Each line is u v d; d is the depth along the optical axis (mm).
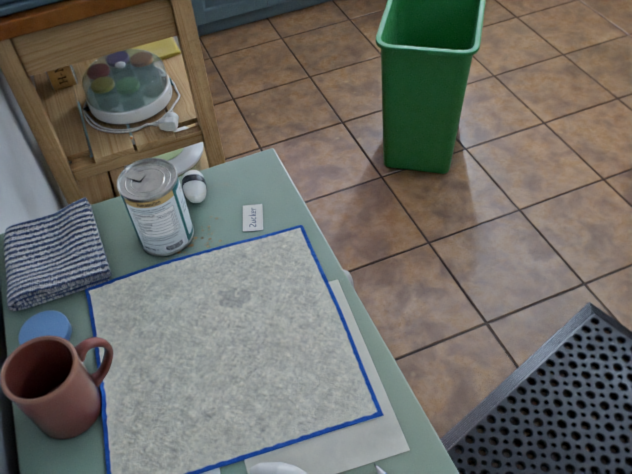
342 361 728
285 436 674
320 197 2144
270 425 684
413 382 1669
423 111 1979
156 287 820
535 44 2631
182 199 823
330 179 2194
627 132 2237
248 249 850
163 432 688
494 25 2746
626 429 1522
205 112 1675
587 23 2706
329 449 663
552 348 1688
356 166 2227
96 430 698
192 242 869
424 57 1827
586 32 2662
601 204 2024
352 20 2856
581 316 1749
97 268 823
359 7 2926
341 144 2309
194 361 744
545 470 1490
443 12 2090
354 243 1997
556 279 1848
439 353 1719
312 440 671
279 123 2415
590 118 2301
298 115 2438
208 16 2780
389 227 2030
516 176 2135
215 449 671
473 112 2372
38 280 815
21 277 827
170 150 1730
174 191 795
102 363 712
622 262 1869
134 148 1695
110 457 674
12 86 1430
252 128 2407
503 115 2348
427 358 1712
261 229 873
